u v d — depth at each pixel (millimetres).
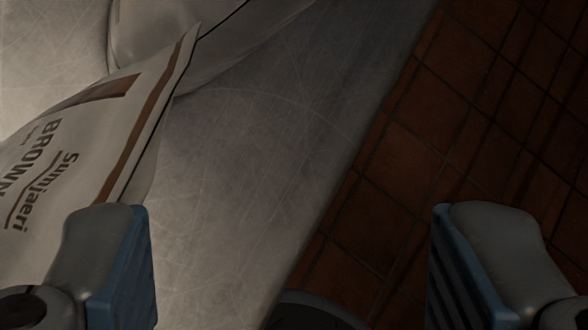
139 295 110
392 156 1610
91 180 263
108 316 96
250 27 329
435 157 1642
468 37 1738
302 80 509
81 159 275
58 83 458
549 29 1818
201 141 478
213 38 351
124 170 255
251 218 477
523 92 1753
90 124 284
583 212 1733
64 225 116
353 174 1572
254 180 483
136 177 266
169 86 262
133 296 109
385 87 528
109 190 256
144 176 270
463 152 1667
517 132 1724
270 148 492
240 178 481
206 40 355
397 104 1641
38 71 455
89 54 468
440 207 110
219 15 330
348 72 522
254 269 471
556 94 1782
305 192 493
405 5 548
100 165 265
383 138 1612
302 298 1195
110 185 257
